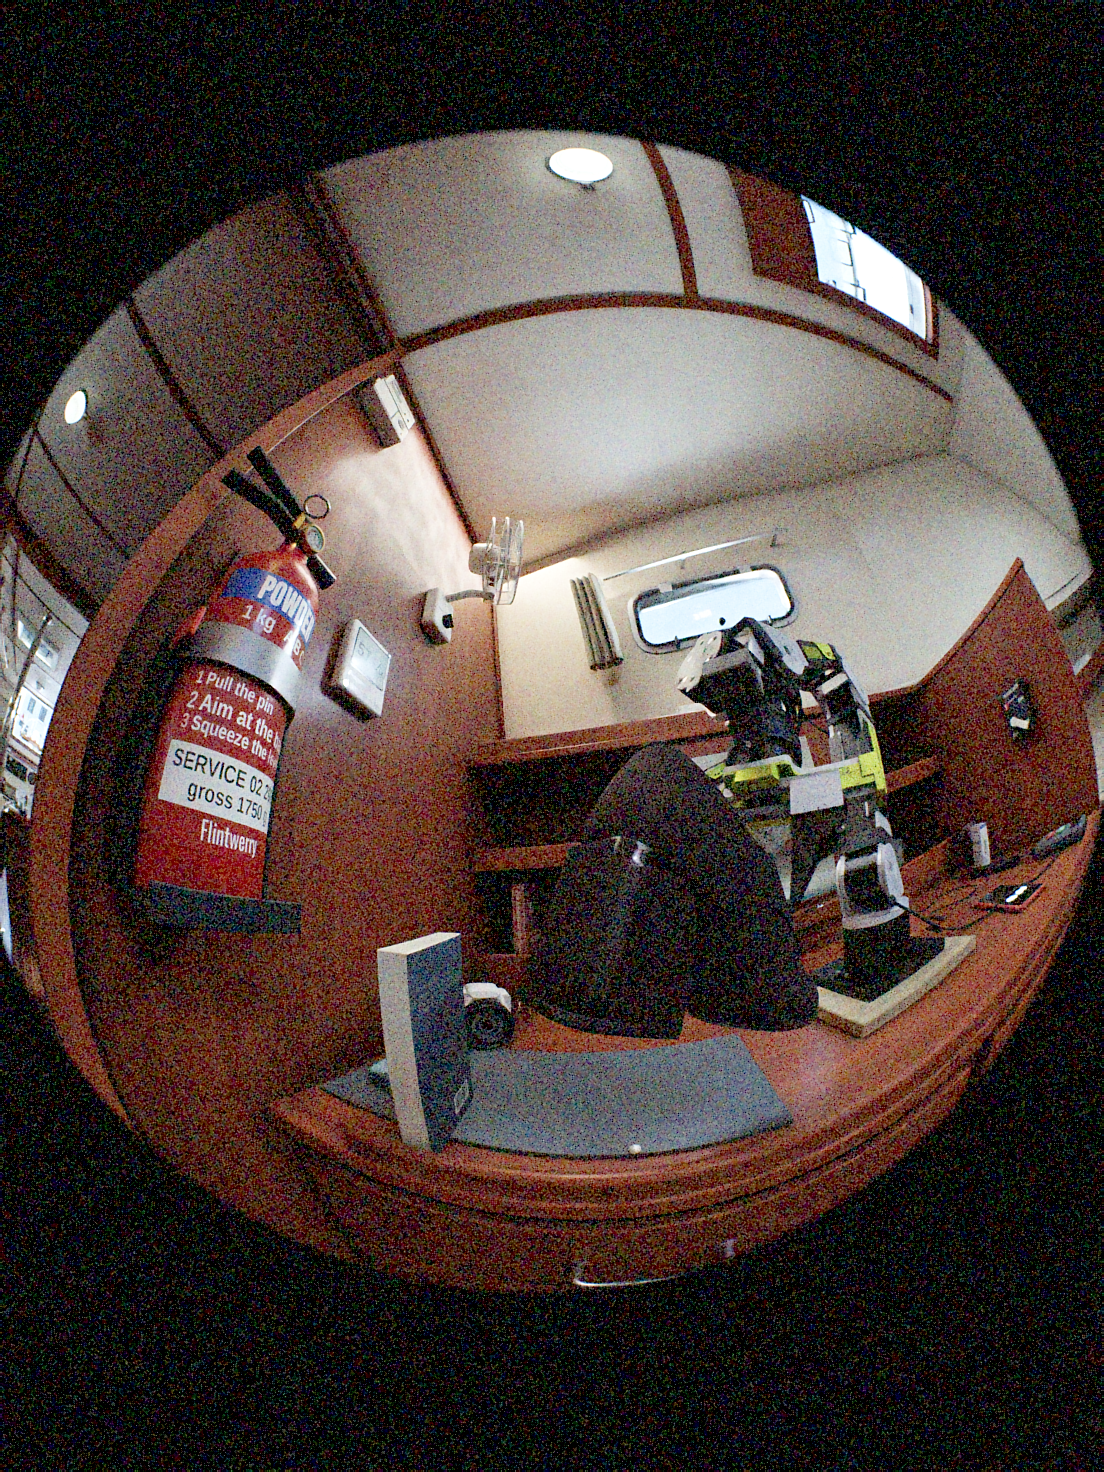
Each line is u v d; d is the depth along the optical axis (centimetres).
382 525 48.6
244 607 16.0
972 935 11.5
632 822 13.5
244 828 13.5
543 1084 21.4
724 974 12.6
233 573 16.6
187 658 13.6
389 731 46.2
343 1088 16.2
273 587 17.8
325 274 22.8
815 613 71.1
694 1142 9.2
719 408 60.5
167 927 11.5
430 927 45.5
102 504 41.4
